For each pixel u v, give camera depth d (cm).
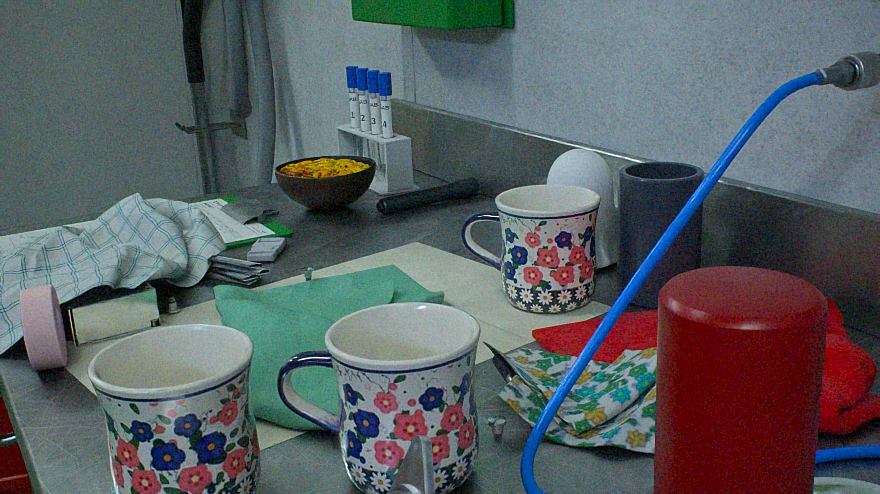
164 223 101.1
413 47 141.1
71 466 64.6
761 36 85.4
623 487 59.1
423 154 140.4
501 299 90.7
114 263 87.0
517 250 85.3
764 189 86.3
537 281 84.9
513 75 120.1
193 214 104.7
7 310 85.6
